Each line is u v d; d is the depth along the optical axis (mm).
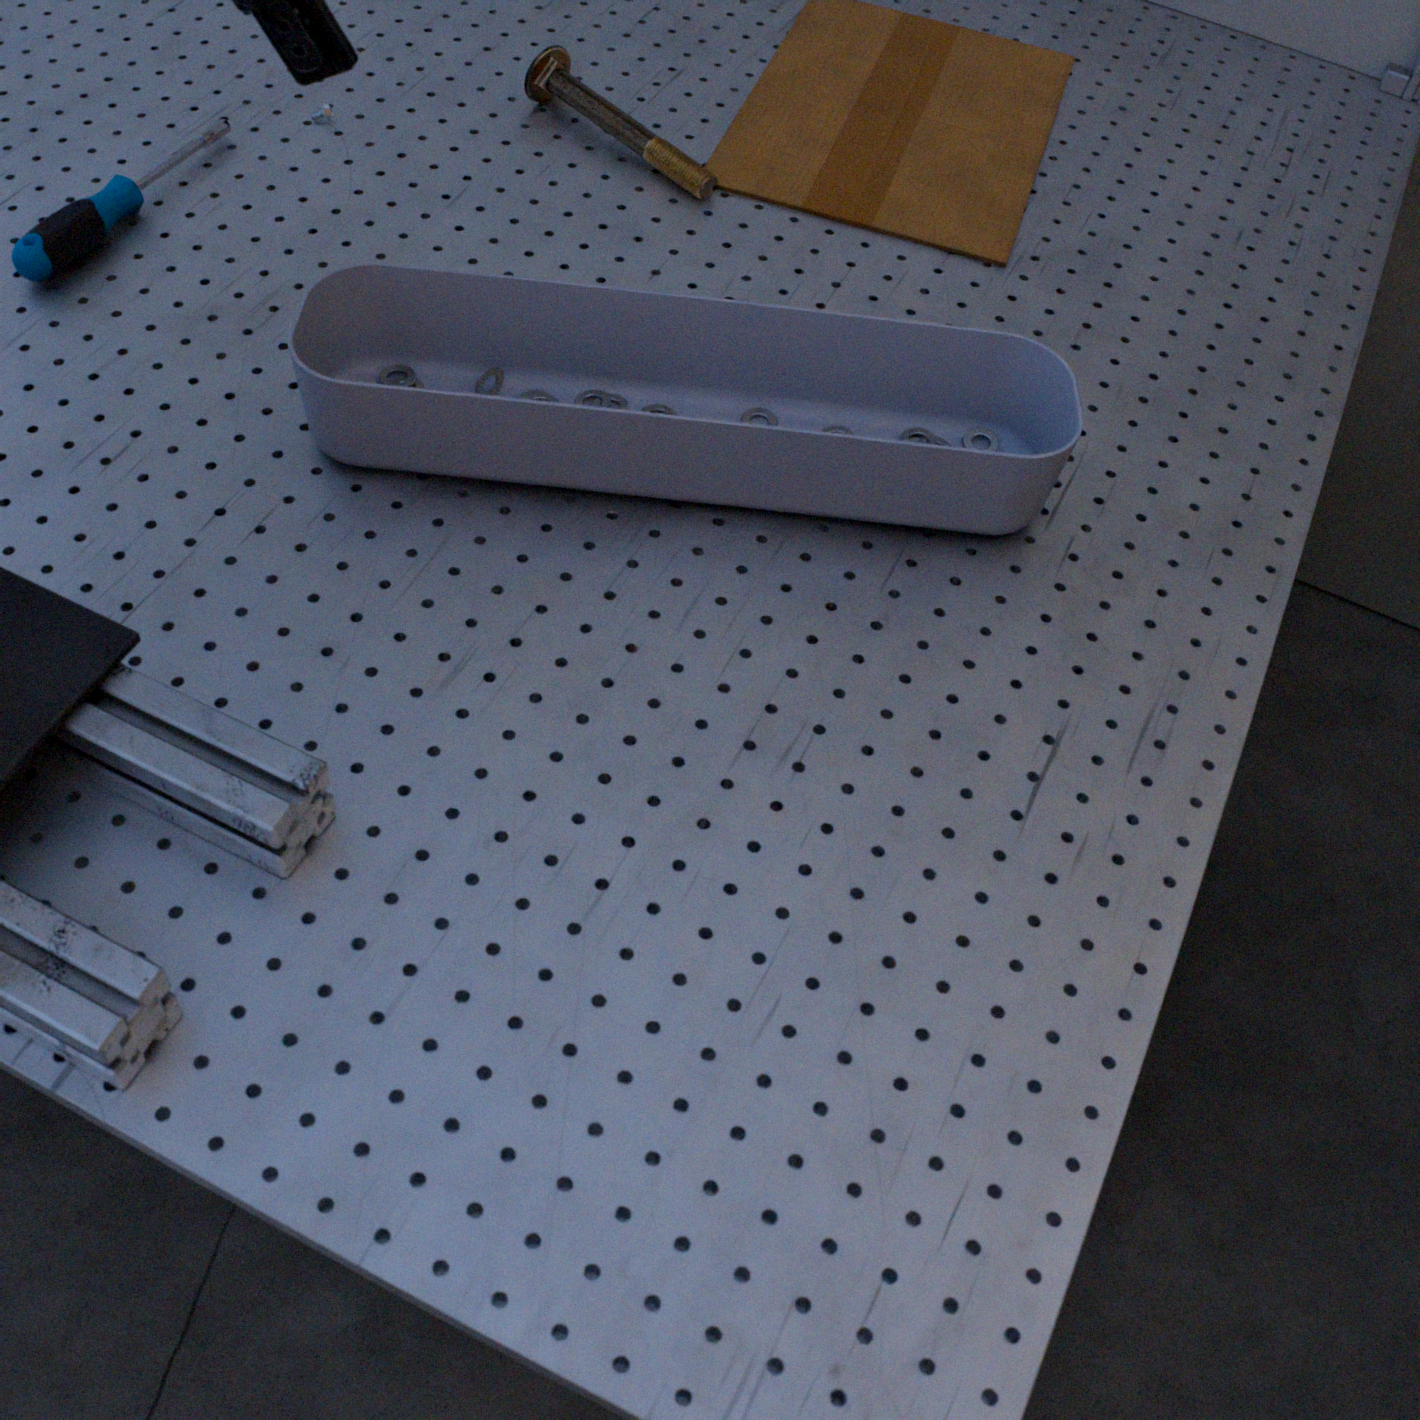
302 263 884
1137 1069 611
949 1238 562
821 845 665
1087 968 638
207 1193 1255
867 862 662
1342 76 1146
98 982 559
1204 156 1048
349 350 812
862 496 763
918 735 707
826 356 806
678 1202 562
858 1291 547
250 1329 1191
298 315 749
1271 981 1470
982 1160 582
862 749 702
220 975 602
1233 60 1142
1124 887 665
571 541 764
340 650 708
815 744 699
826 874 656
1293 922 1515
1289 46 1163
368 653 709
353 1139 566
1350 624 1780
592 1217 556
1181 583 784
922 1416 521
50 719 615
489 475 771
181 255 880
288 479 774
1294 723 1677
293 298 863
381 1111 573
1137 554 794
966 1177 577
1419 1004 1467
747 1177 570
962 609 758
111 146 944
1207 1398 1219
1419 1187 1348
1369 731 1680
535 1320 531
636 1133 577
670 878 648
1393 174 1061
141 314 844
